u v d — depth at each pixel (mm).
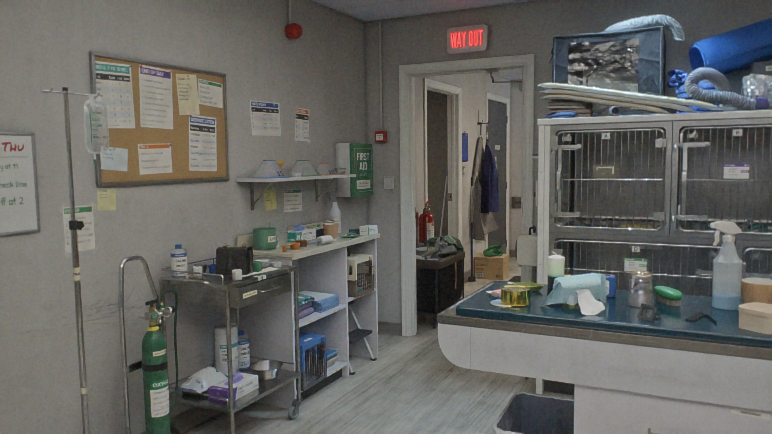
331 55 4576
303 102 4272
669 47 4052
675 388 1783
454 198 7095
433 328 5290
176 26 3220
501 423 2235
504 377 4099
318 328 4215
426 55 4801
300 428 3358
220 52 3521
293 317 3559
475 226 7466
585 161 4248
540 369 1953
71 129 2699
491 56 4577
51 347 2646
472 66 4636
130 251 3002
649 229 3437
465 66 4658
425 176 6180
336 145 4649
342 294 4106
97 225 2832
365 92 5056
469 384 3981
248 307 3685
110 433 2929
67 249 2698
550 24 4371
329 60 4553
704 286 3992
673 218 3353
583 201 4278
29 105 2526
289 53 4110
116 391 2953
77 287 2445
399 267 5068
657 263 4104
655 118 3371
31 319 2562
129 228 2993
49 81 2601
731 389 1719
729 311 1968
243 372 3490
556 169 3632
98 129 2455
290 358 3582
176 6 3216
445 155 8100
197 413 3437
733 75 3906
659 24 3656
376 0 4372
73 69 2699
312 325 4235
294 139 4186
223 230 3588
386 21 4923
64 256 2688
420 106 6056
